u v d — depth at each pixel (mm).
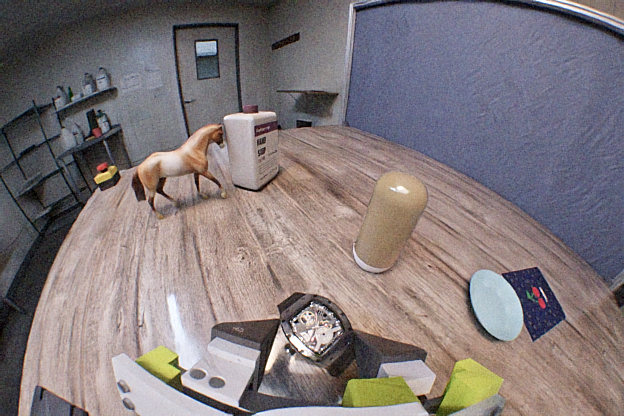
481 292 170
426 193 143
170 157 231
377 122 823
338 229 284
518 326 103
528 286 156
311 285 201
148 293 155
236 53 1842
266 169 358
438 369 107
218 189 363
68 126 768
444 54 417
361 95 830
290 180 408
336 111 1514
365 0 490
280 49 1794
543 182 279
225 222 281
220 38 1602
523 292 151
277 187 380
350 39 677
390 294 191
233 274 204
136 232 233
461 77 411
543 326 90
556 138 204
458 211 342
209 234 255
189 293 171
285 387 106
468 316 150
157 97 1499
